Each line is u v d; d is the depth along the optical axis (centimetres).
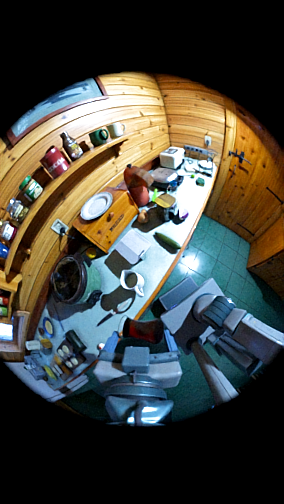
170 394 52.3
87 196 60.5
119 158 60.7
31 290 48.5
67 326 51.9
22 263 38.7
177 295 103.7
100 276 60.7
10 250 22.4
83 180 51.7
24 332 39.0
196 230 151.7
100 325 49.4
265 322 56.9
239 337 13.7
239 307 92.6
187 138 70.0
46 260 54.7
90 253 60.9
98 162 51.4
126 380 5.5
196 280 126.3
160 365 8.2
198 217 60.8
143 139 62.2
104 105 20.7
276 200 37.7
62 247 62.6
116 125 31.3
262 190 49.9
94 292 48.2
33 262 46.0
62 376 29.3
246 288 98.6
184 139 73.3
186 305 46.6
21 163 16.1
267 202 52.4
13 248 22.8
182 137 72.1
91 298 47.1
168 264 54.8
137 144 62.4
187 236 58.1
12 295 24.6
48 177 33.6
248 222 98.0
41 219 41.9
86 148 39.2
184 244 56.8
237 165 56.4
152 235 63.2
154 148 78.2
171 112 45.2
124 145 55.5
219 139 47.0
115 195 57.4
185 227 60.3
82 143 35.1
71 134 26.3
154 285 52.5
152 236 62.9
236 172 64.2
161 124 59.8
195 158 88.8
